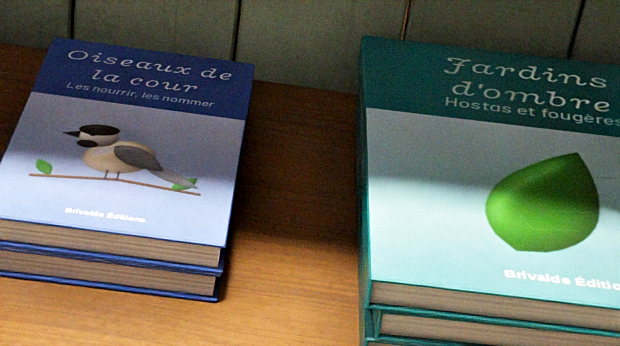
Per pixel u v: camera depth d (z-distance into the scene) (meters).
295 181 0.877
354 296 0.787
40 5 0.960
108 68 0.884
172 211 0.764
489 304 0.714
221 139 0.831
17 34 0.973
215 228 0.756
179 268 0.754
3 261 0.761
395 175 0.784
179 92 0.870
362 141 0.830
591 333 0.718
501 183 0.791
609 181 0.807
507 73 0.901
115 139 0.817
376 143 0.810
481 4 0.938
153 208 0.764
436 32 0.951
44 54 0.969
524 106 0.868
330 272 0.803
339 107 0.960
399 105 0.850
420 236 0.738
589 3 0.933
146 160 0.802
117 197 0.768
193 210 0.767
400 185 0.776
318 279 0.796
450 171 0.795
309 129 0.931
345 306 0.779
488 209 0.767
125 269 0.761
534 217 0.766
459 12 0.942
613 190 0.799
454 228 0.748
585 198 0.789
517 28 0.946
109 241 0.750
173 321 0.750
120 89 0.864
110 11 0.959
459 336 0.728
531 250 0.740
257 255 0.808
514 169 0.805
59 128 0.819
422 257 0.722
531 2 0.935
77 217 0.749
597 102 0.883
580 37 0.946
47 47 0.977
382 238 0.732
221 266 0.758
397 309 0.713
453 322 0.723
